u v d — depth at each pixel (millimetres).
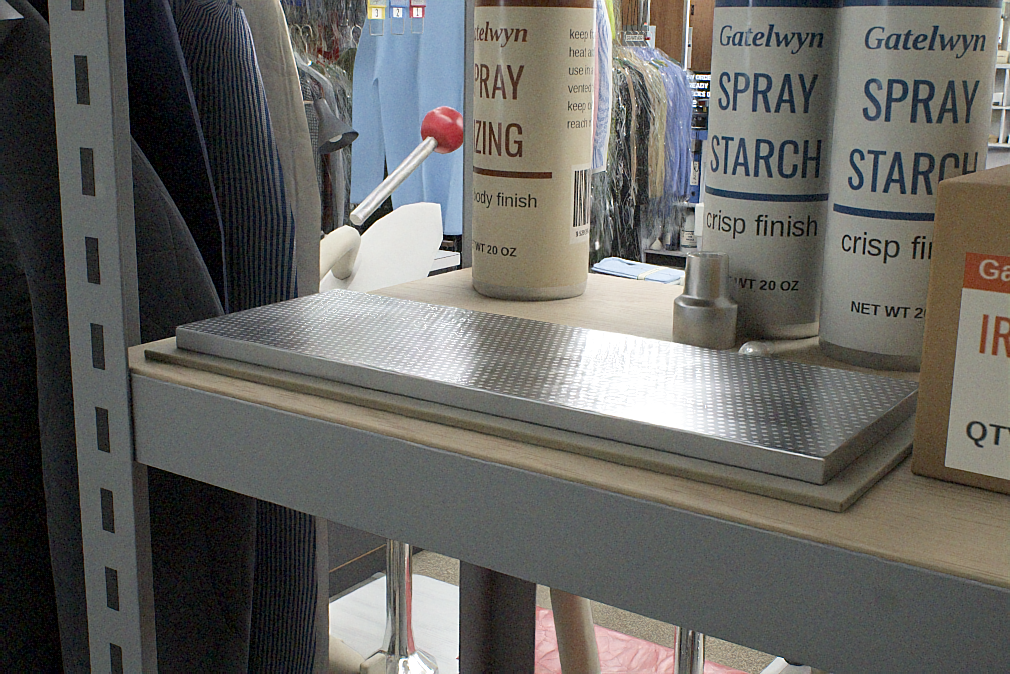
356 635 1544
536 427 463
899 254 552
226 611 712
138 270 657
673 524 404
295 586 845
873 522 388
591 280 761
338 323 578
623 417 445
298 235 842
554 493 429
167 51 731
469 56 772
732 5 597
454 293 718
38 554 699
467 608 859
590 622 858
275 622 856
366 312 602
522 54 668
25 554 694
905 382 494
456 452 454
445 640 1535
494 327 575
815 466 407
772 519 389
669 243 8525
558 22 666
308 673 853
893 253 552
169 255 669
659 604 413
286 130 830
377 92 3739
